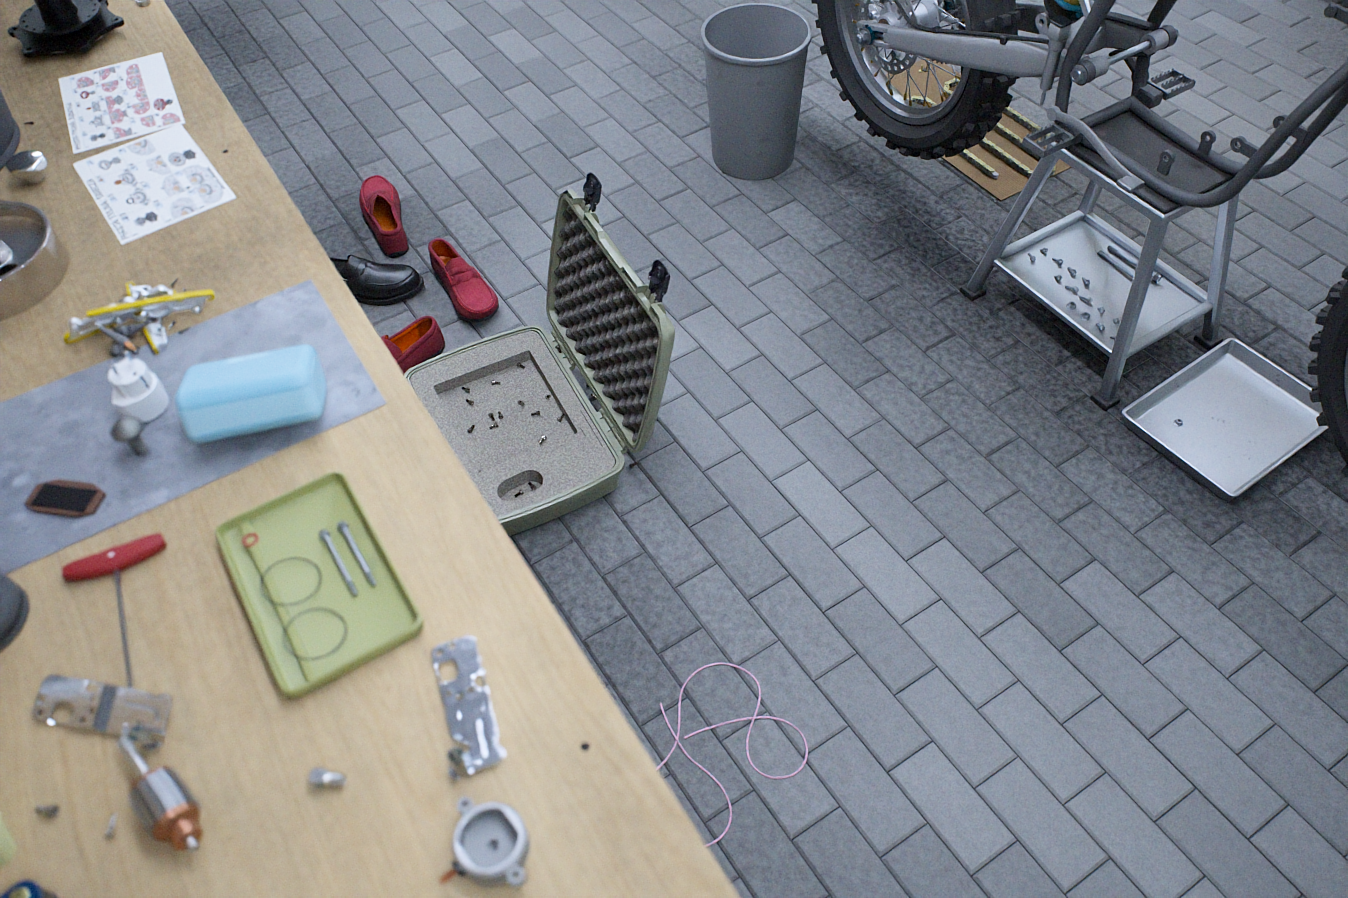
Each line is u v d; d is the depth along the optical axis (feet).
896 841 5.508
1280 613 6.278
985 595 6.423
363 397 3.695
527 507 6.606
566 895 2.612
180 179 4.546
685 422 7.379
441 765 2.836
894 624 6.315
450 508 3.381
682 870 2.642
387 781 2.813
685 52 10.450
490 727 2.884
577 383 7.266
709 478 7.073
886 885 5.367
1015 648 6.191
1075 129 6.739
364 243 8.737
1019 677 6.081
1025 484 6.947
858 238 8.572
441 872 2.657
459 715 2.912
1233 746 5.774
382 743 2.881
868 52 8.420
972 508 6.836
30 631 3.141
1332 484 6.865
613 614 6.419
